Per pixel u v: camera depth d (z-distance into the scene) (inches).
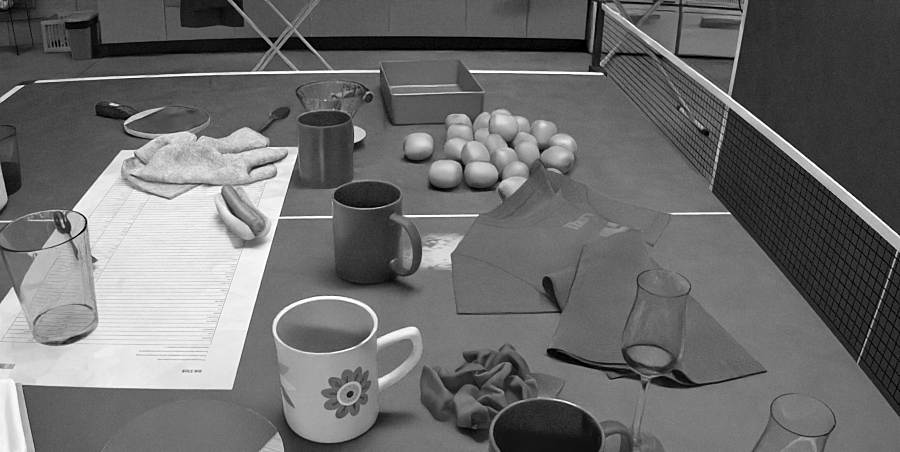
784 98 60.63
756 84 65.63
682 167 49.09
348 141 43.85
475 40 200.20
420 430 26.21
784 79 60.55
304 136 43.02
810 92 56.46
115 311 31.94
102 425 25.39
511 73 68.06
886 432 25.96
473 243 38.50
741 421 26.80
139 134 51.05
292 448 25.10
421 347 25.98
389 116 56.26
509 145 49.14
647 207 43.31
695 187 46.18
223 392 27.54
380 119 55.60
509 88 63.74
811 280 56.18
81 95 60.50
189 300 33.05
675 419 26.94
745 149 67.94
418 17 193.04
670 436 26.12
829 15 53.23
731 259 37.99
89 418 25.65
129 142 50.53
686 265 37.31
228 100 59.16
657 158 50.36
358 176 46.03
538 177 42.20
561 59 194.82
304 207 41.95
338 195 35.14
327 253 37.36
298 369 23.94
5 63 188.16
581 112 58.59
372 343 24.63
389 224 33.85
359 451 25.14
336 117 45.32
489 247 38.16
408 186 44.90
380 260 34.43
